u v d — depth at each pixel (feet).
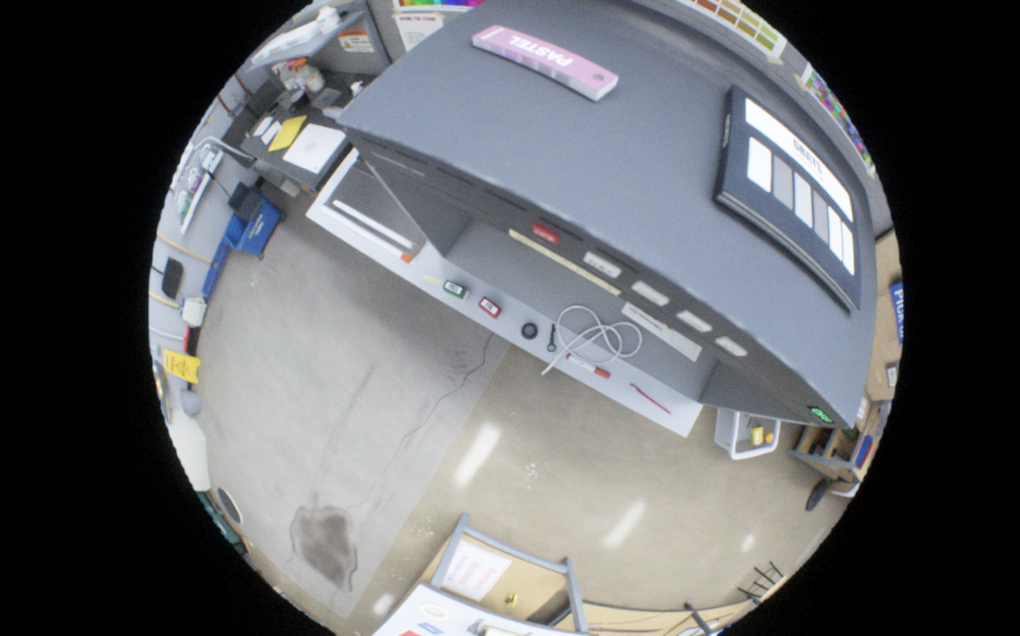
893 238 0.885
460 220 3.061
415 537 5.481
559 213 1.025
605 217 1.021
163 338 3.849
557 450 5.780
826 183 0.970
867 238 1.035
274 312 6.176
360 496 5.604
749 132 0.989
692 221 1.021
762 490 5.491
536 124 1.076
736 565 5.118
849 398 0.908
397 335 6.096
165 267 3.445
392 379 5.976
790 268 0.998
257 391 5.902
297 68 2.986
